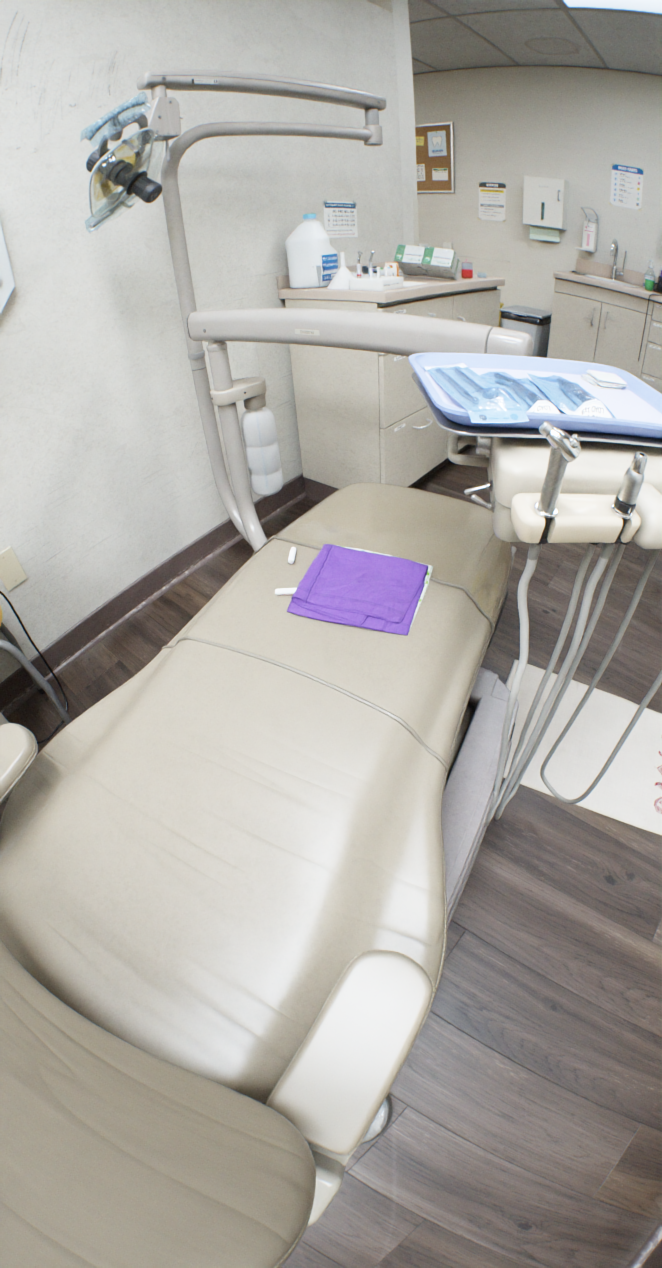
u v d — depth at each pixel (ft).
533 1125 1.814
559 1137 1.717
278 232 4.218
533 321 8.571
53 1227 0.272
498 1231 1.298
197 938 1.490
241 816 1.774
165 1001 1.301
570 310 7.583
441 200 8.761
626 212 6.507
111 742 2.034
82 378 3.544
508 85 5.701
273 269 4.459
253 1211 0.449
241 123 2.495
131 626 5.034
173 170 2.512
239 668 2.182
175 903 1.585
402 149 4.660
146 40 1.856
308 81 2.356
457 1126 1.890
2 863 1.641
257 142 3.337
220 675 2.172
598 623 4.676
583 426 1.469
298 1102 0.954
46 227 2.532
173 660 2.259
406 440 5.533
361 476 5.722
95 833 1.770
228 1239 0.366
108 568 4.705
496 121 6.547
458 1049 2.257
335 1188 0.752
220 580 5.472
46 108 1.823
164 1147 0.569
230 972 1.401
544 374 1.953
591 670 4.261
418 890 1.641
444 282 4.708
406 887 1.653
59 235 2.657
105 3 1.333
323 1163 0.848
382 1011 1.143
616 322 7.139
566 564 5.364
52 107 1.850
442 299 4.783
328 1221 1.463
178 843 1.734
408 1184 1.633
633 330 7.016
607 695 4.040
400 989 1.187
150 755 1.967
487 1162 1.682
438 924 1.571
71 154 2.260
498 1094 2.007
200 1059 1.152
